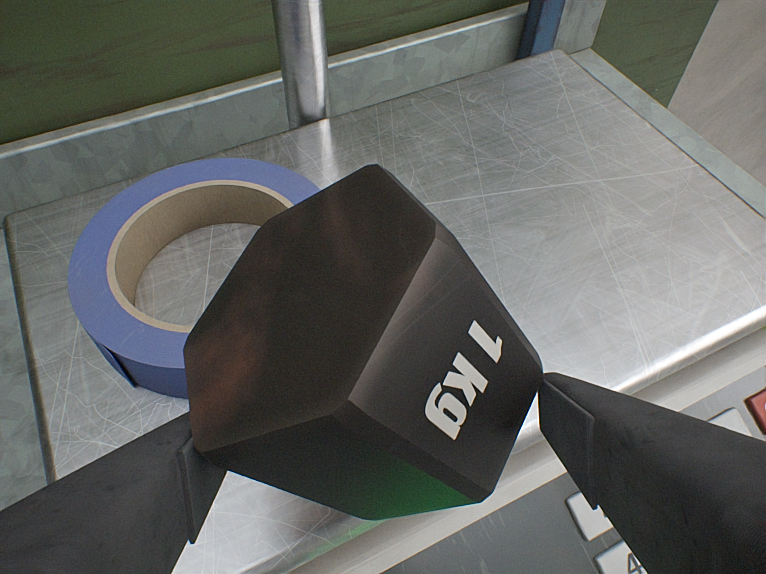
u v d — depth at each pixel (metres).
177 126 0.445
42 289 0.263
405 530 0.232
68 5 0.371
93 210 0.292
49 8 0.367
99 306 0.228
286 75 0.319
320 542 0.203
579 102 0.346
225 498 0.210
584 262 0.275
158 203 0.261
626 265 0.274
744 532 0.064
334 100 0.493
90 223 0.253
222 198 0.275
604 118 0.337
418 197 0.299
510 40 0.533
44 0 0.363
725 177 0.481
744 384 0.275
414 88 0.523
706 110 0.879
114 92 0.424
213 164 0.275
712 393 0.271
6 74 0.384
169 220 0.272
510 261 0.275
